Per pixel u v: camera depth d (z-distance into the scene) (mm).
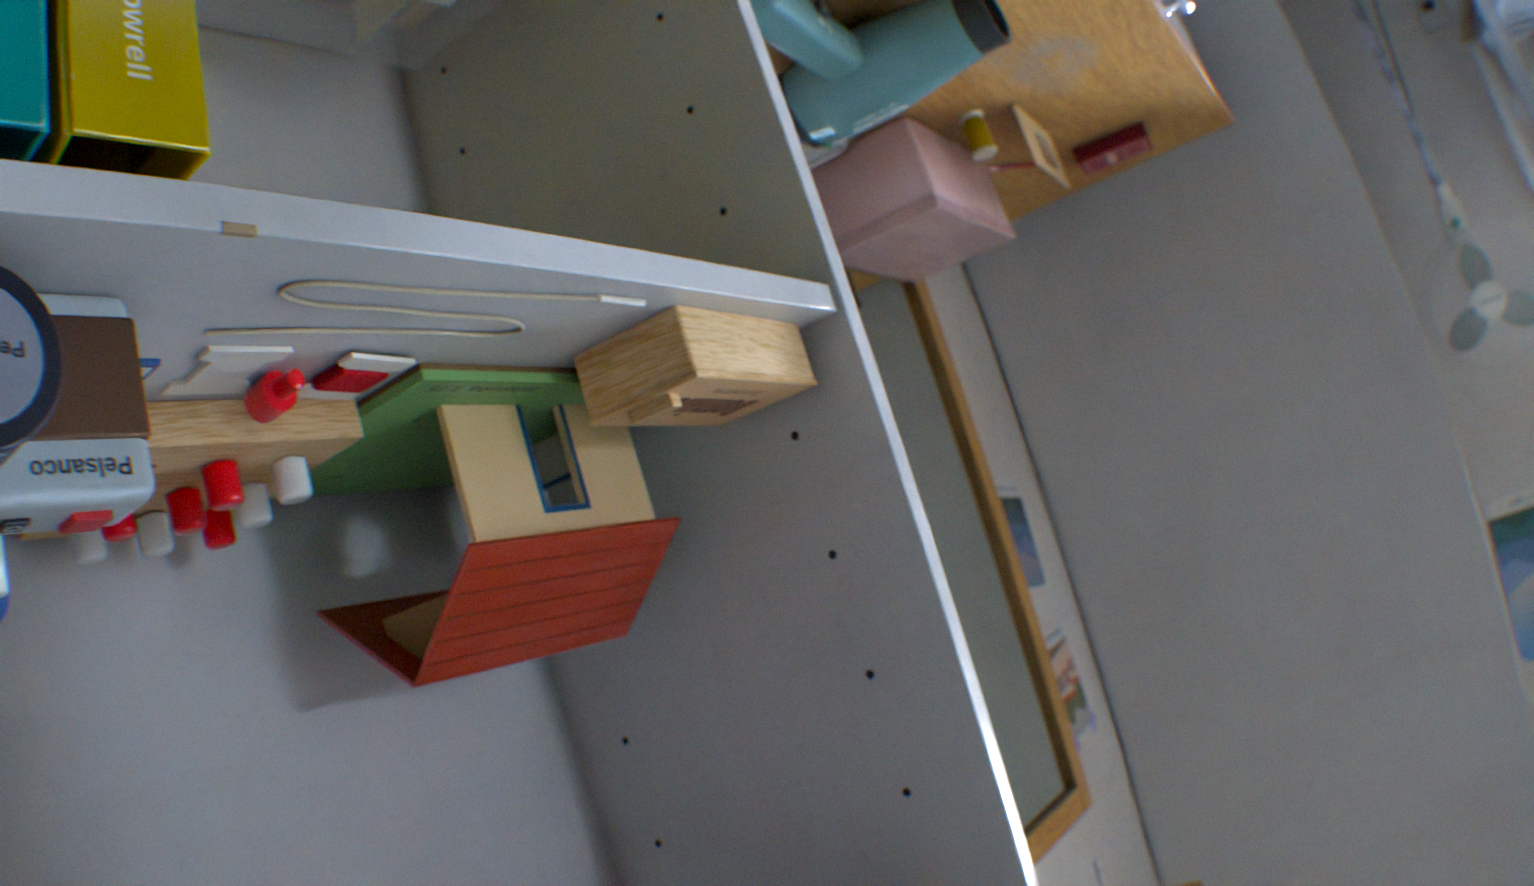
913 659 589
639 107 665
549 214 701
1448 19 2527
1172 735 1550
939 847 584
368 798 566
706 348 513
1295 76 1423
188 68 297
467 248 380
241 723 519
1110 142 1322
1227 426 1501
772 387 569
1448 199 2374
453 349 465
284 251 323
